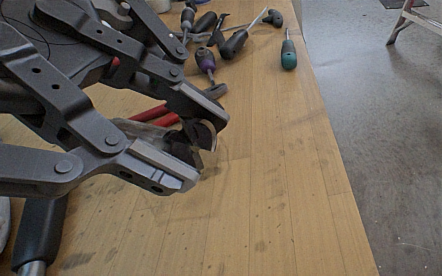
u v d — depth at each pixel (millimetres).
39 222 246
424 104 1651
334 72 1985
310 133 352
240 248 243
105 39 133
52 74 110
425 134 1456
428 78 1864
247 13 710
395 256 990
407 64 2020
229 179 302
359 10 2935
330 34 2497
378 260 982
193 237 253
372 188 1215
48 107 107
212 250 243
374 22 2661
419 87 1789
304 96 415
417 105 1647
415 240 1030
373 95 1746
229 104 409
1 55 99
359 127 1523
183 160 150
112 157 120
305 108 392
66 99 109
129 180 130
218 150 337
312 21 2761
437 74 1897
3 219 257
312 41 2403
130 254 244
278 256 236
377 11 2885
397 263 971
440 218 1092
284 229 254
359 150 1392
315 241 244
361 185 1230
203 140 163
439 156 1336
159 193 136
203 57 470
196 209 275
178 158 147
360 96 1745
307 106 395
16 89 104
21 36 106
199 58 471
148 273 231
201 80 465
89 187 303
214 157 328
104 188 301
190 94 160
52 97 106
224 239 250
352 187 1224
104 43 131
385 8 2942
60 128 114
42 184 99
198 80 466
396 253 998
